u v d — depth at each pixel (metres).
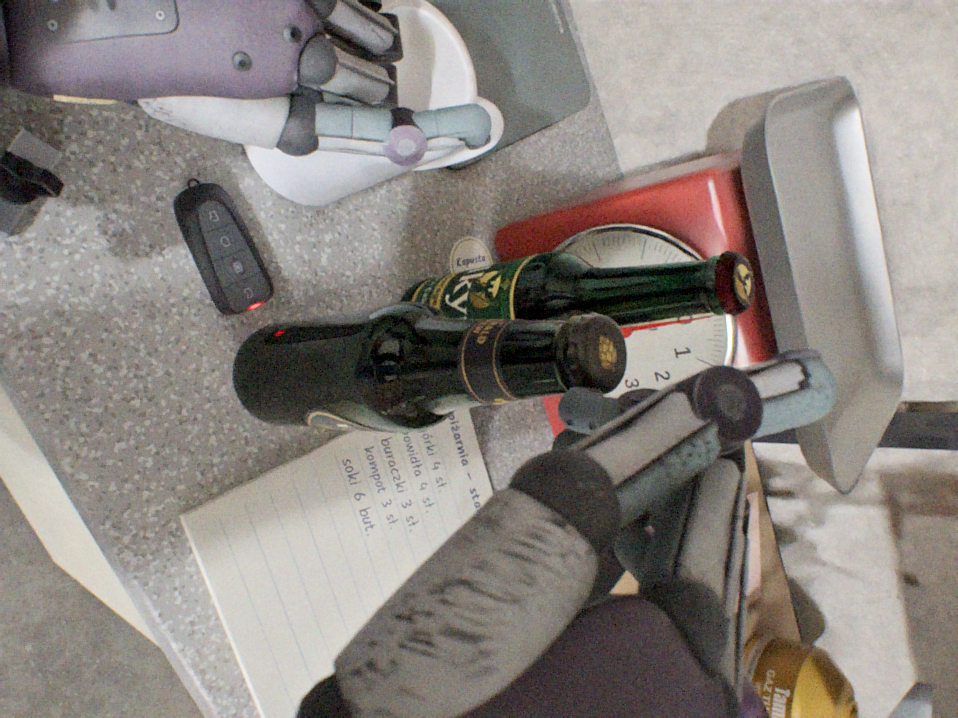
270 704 0.371
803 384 0.143
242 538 0.365
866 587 0.688
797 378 0.144
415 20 0.325
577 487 0.118
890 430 0.540
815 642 0.765
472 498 0.486
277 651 0.376
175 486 0.348
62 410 0.313
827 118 0.477
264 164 0.378
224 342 0.370
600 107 0.634
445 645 0.099
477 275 0.405
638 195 0.447
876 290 0.509
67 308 0.317
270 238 0.392
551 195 0.576
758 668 0.611
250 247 0.371
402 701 0.095
